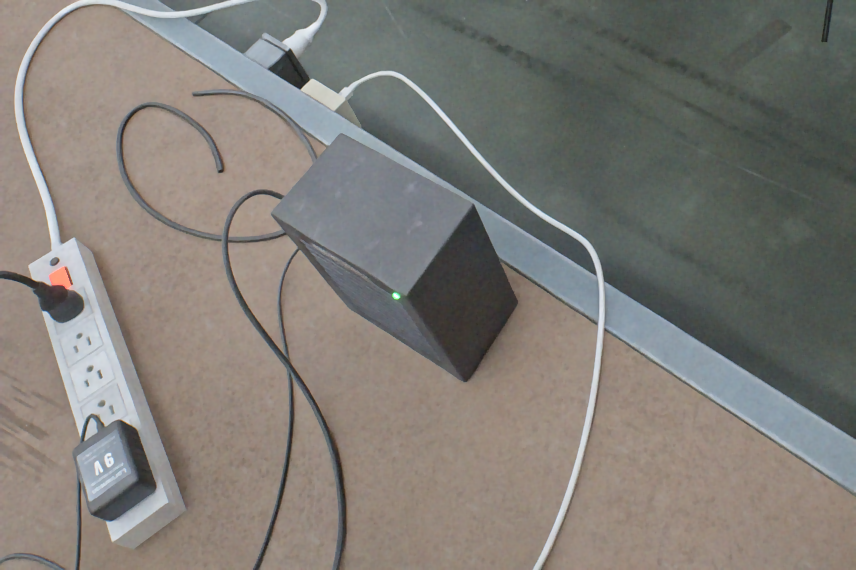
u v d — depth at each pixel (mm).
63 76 1134
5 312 922
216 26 2415
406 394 813
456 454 773
